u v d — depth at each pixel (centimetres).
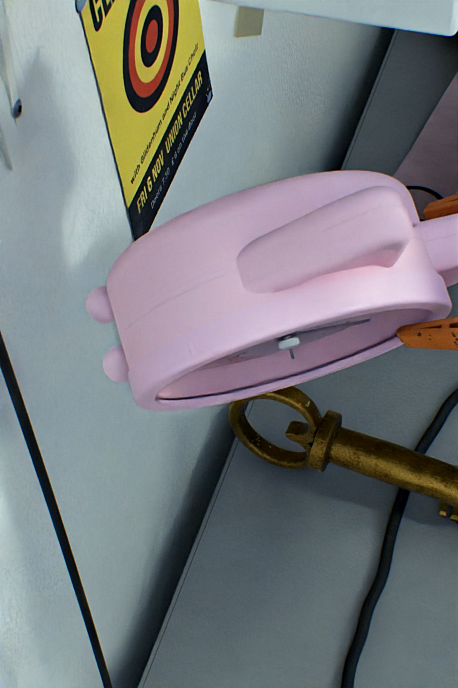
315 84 87.8
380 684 68.7
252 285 39.9
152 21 57.4
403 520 74.2
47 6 47.8
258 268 39.8
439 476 71.1
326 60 89.3
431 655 69.4
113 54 54.1
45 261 52.2
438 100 94.0
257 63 74.1
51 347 54.5
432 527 73.8
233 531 74.7
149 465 70.6
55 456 57.5
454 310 82.7
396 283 40.9
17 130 46.8
